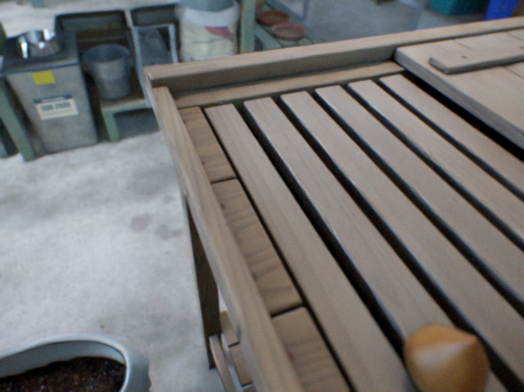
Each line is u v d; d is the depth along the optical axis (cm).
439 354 18.5
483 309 24.1
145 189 155.0
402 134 38.4
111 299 118.7
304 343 21.7
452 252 27.3
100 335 67.7
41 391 65.8
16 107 166.2
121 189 154.5
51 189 153.1
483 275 27.3
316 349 21.5
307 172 33.1
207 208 27.5
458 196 31.6
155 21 228.5
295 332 22.2
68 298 118.4
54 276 123.9
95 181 157.4
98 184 156.2
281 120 38.9
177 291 121.5
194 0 173.0
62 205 146.9
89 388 67.1
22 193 150.8
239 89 42.7
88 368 69.5
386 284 25.1
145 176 160.8
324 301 24.0
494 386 20.7
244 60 43.2
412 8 332.3
